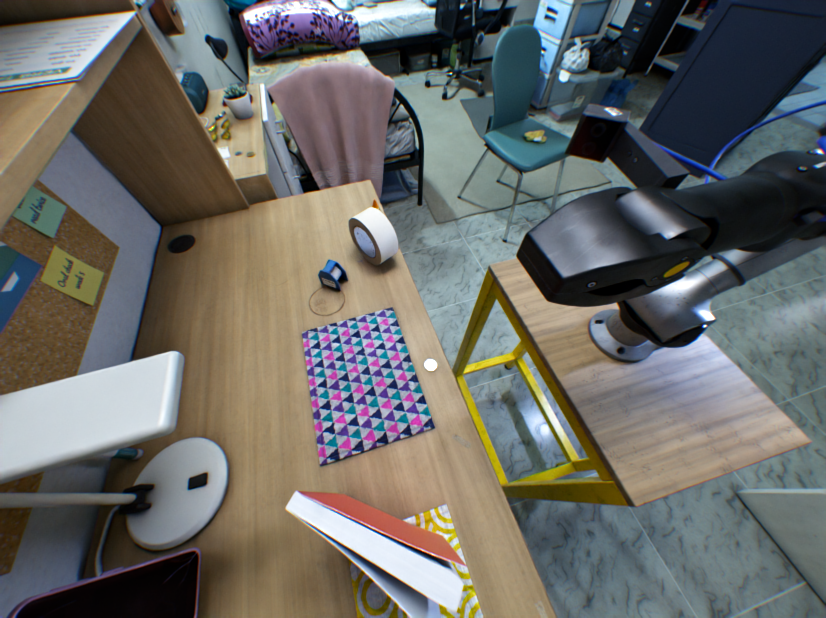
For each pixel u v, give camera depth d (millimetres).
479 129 2432
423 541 272
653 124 2014
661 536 955
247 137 903
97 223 575
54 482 390
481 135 2377
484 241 1730
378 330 570
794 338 1316
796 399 1172
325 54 2210
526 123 1550
